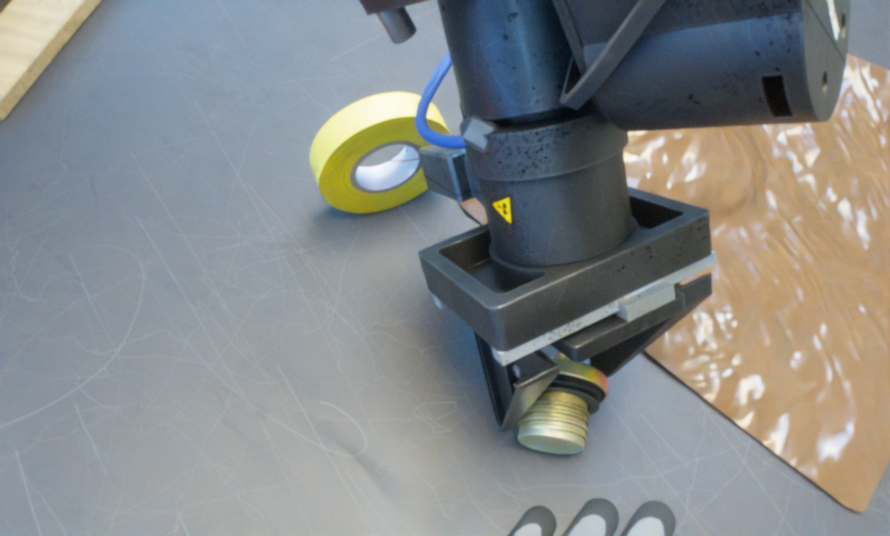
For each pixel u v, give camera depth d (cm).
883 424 34.5
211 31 47.5
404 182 38.7
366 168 38.9
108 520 30.7
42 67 44.4
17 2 46.0
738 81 15.3
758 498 32.9
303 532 31.0
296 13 48.9
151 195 40.0
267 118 43.6
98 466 31.9
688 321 36.3
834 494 32.8
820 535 32.1
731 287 37.7
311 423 33.6
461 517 31.8
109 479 31.6
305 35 47.7
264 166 41.6
